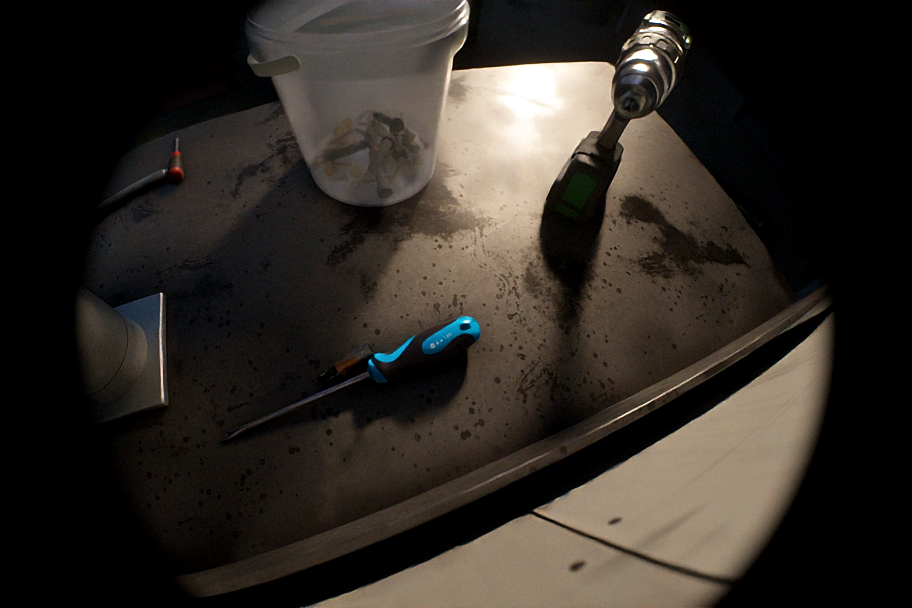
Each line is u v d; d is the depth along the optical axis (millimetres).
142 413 284
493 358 344
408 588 161
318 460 290
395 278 367
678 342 375
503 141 471
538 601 103
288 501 274
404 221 398
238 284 345
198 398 297
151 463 269
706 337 383
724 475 128
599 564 110
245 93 1756
